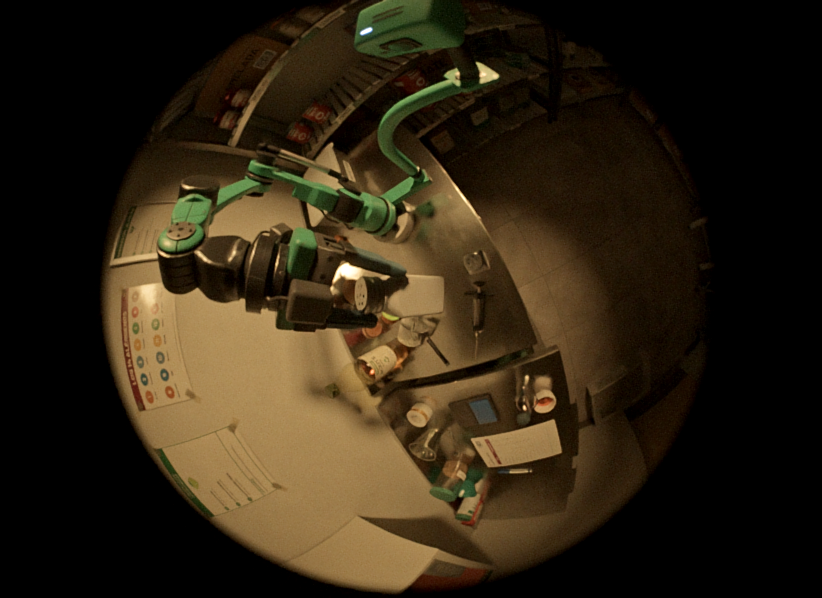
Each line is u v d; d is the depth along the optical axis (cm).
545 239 98.7
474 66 9.0
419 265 51.9
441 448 54.8
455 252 46.2
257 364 33.8
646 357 46.3
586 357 86.7
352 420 46.6
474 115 74.7
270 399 32.0
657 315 46.9
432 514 37.7
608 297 76.6
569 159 75.9
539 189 94.5
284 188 63.0
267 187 23.8
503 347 42.1
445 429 53.1
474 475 48.0
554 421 33.8
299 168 65.3
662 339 40.8
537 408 34.0
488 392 44.7
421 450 50.5
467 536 32.1
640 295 59.0
